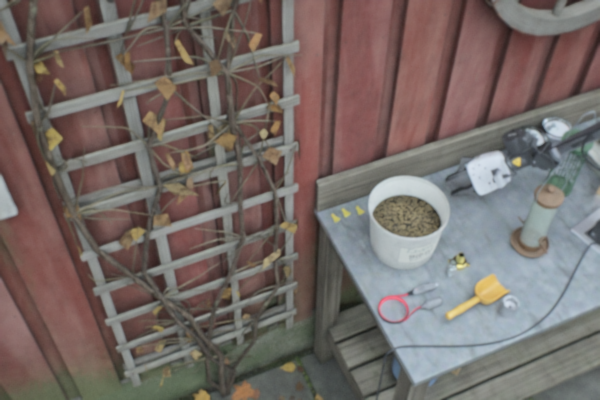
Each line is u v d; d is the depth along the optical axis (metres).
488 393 2.403
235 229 2.064
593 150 2.300
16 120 1.498
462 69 1.970
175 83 1.520
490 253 2.045
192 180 1.767
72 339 2.118
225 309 2.274
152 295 2.159
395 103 1.958
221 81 1.648
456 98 2.051
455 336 1.877
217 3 1.420
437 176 2.223
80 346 2.160
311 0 1.589
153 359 2.298
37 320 2.020
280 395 2.663
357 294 2.660
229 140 1.707
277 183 1.994
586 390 2.696
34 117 1.444
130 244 1.848
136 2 1.415
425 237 1.869
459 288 1.969
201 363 2.544
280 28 1.609
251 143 1.836
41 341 2.096
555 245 2.066
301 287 2.443
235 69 1.640
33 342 2.052
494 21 1.884
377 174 2.110
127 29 1.400
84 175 1.680
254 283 2.306
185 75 1.517
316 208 2.123
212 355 2.535
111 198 1.743
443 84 2.014
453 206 2.150
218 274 2.222
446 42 1.896
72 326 2.074
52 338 2.108
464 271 2.005
